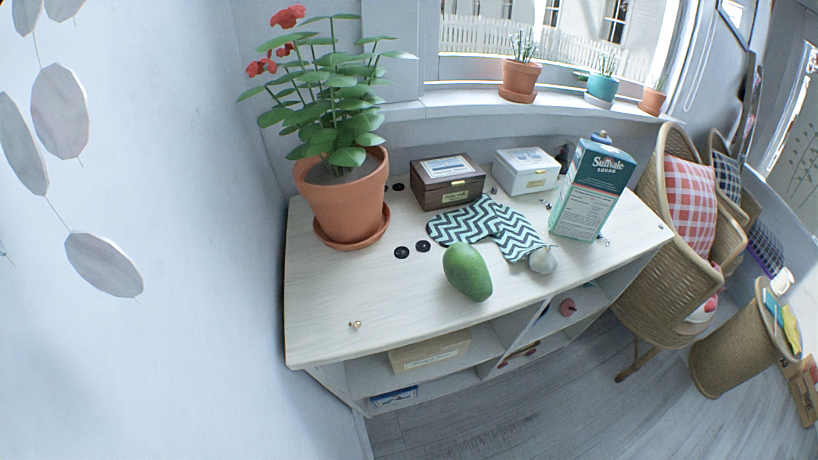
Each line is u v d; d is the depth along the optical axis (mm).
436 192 452
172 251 152
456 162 482
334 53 259
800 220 558
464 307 352
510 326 549
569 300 646
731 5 294
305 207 495
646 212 508
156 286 126
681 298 517
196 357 150
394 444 707
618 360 860
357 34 358
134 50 92
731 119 838
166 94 144
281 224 488
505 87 481
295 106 414
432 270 395
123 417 64
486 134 558
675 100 620
